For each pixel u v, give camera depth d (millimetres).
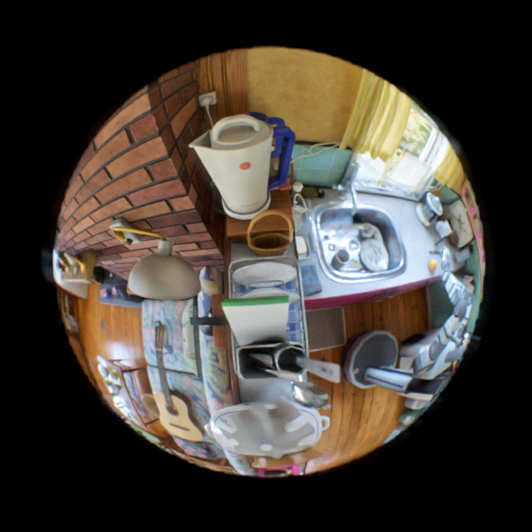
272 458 201
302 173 838
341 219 996
